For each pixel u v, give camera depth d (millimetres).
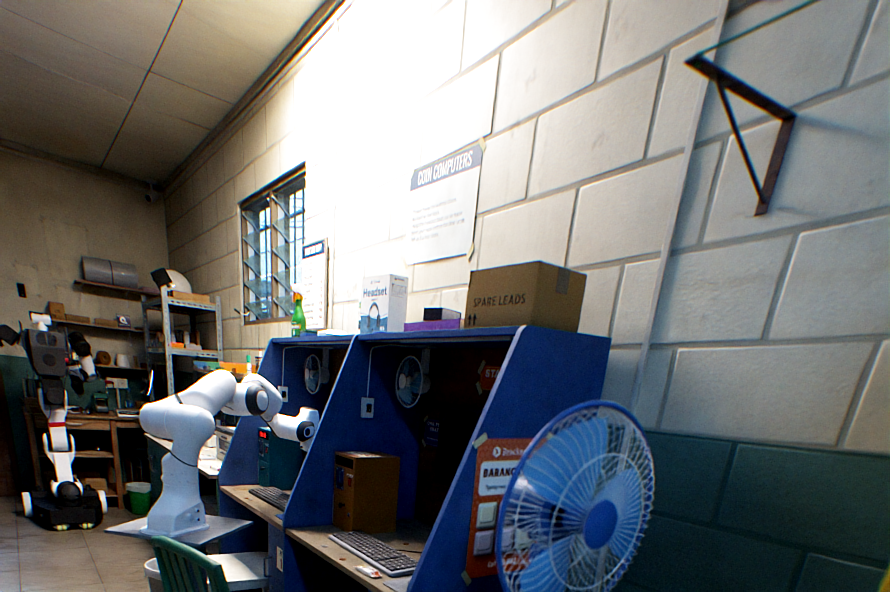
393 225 2304
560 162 1610
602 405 978
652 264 1419
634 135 1427
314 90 2702
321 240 2776
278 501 2405
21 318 4895
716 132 1275
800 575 1227
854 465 1130
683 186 1332
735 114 1244
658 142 1379
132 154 4460
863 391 1108
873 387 1094
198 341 4617
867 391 1102
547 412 1471
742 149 1121
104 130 4083
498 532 940
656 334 1428
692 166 1321
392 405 2161
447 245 2037
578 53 1536
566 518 1042
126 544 4182
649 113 1392
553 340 1405
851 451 1132
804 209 1157
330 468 2100
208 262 4371
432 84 2018
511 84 1729
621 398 1529
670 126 1354
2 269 4747
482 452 1391
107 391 5381
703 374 1344
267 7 2571
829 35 1116
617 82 1452
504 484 1465
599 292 1550
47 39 3076
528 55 1669
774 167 1189
